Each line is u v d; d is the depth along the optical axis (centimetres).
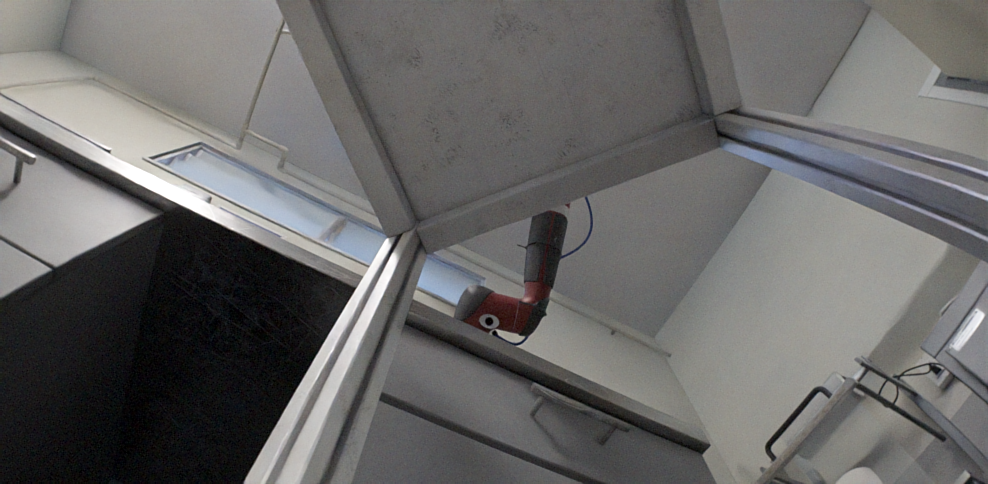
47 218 50.1
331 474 26.4
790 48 241.3
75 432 61.5
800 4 233.5
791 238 226.2
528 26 55.2
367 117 57.6
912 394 132.0
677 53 55.9
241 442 77.3
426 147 60.2
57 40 238.8
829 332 182.4
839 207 204.7
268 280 67.0
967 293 101.1
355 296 44.9
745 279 245.6
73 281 48.6
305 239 199.7
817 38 238.9
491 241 280.4
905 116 186.8
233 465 79.1
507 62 56.6
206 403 74.7
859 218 191.4
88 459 68.7
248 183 238.2
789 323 204.7
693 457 74.2
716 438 214.1
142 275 64.2
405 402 54.7
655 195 269.8
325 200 244.6
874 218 183.8
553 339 230.2
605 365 232.8
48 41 232.5
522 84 57.5
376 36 55.8
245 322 69.4
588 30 55.3
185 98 254.0
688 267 284.6
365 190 58.2
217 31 242.2
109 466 78.4
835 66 243.5
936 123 169.8
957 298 103.3
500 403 63.1
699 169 264.4
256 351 71.0
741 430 202.6
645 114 58.4
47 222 49.5
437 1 54.4
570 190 57.9
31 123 60.6
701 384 241.1
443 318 71.2
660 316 295.9
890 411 144.1
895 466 133.8
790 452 124.0
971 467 109.8
